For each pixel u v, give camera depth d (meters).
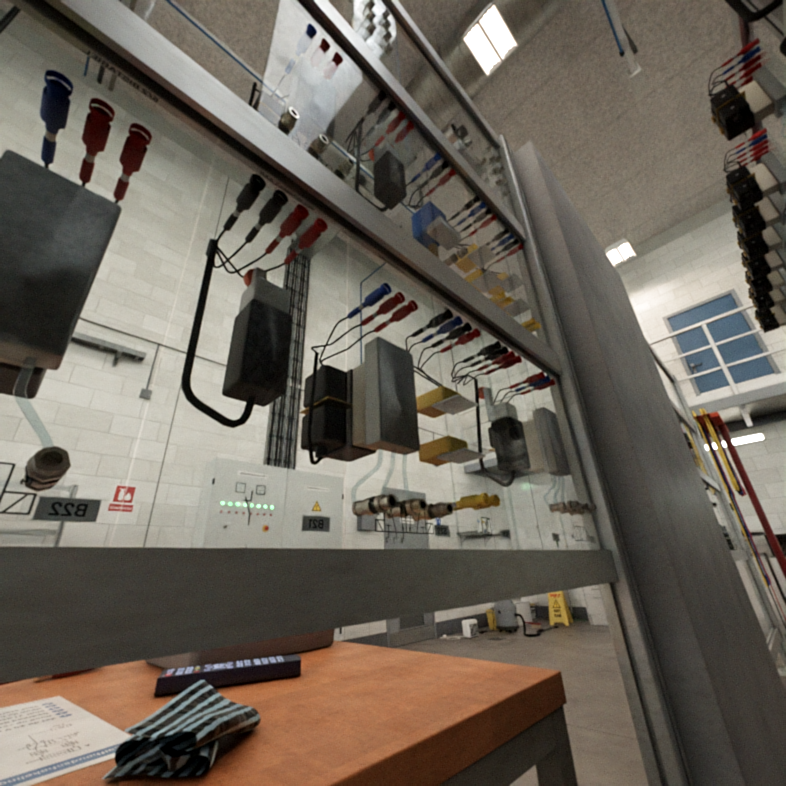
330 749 0.306
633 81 4.231
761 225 0.981
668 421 0.966
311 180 0.321
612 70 4.856
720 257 6.499
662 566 0.516
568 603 6.696
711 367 6.132
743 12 0.571
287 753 0.303
